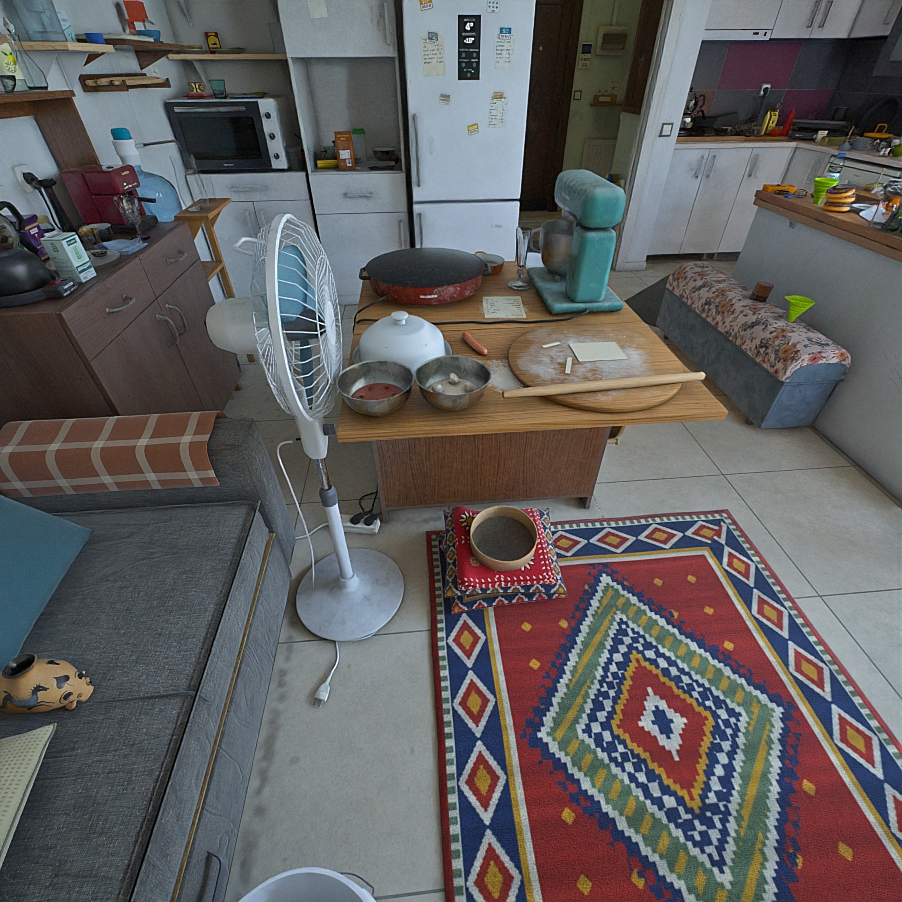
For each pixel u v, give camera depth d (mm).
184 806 803
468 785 1126
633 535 1724
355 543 1709
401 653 1388
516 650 1386
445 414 965
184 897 798
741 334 2228
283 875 743
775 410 2093
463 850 1033
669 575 1588
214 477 1227
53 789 761
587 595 1529
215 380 2132
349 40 2453
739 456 2080
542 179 5388
